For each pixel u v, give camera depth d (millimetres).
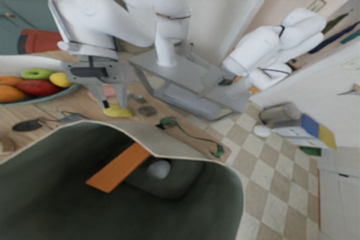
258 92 1663
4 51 787
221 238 195
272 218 1011
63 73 375
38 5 731
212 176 362
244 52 223
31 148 142
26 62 367
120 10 188
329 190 1301
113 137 315
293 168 1406
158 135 284
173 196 359
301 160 1532
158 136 276
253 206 1006
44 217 155
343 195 1199
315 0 1545
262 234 919
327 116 1328
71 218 179
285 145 1574
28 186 147
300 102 1373
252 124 1558
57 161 178
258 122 1625
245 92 828
